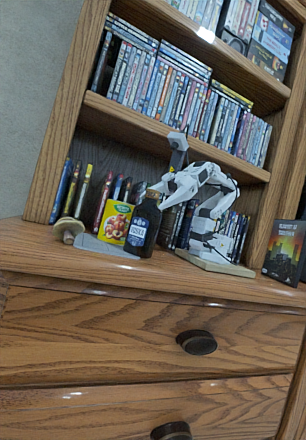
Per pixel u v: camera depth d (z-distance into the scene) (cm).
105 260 31.6
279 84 71.6
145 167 84.4
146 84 57.5
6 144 68.4
